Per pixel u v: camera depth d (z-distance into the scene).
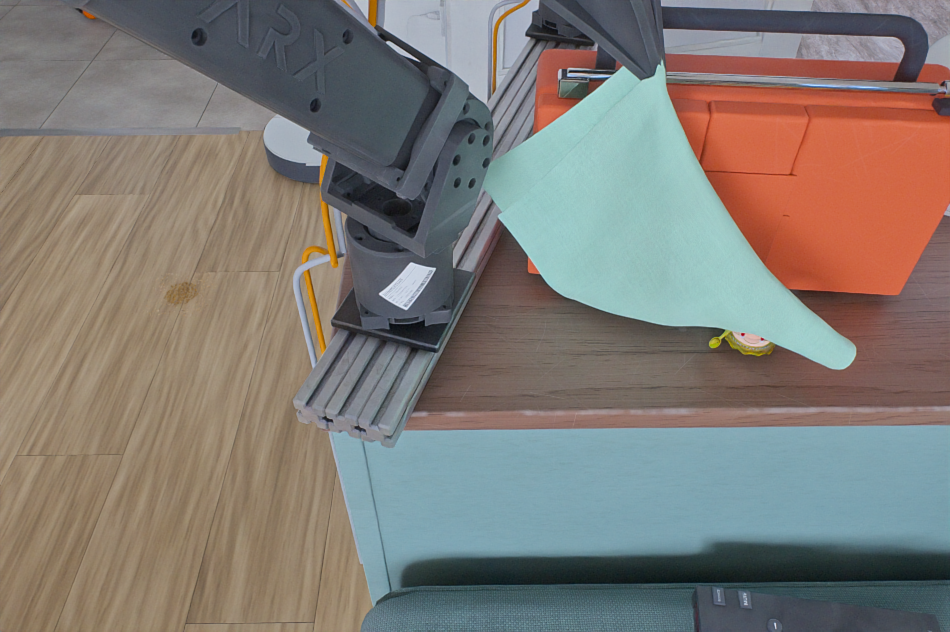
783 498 0.501
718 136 0.413
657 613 0.502
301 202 1.843
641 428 0.437
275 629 1.089
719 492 0.495
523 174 0.446
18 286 1.626
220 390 1.413
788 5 1.747
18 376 1.441
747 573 0.580
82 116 2.148
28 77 2.321
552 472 0.476
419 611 0.504
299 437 1.334
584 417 0.428
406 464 0.468
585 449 0.458
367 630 0.510
